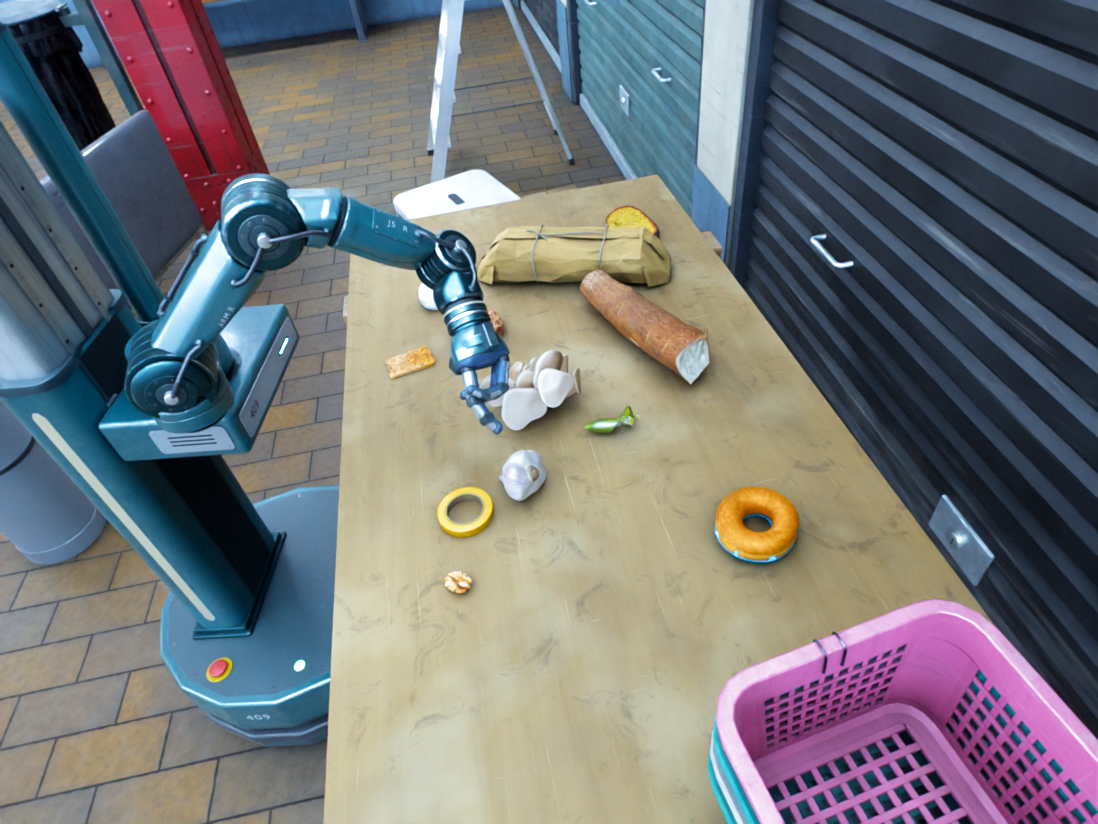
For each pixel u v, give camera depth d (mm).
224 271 774
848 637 486
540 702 687
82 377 951
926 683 538
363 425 1012
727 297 1163
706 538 811
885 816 508
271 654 1299
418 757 659
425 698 701
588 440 947
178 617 1378
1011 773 487
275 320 1122
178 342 809
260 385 1045
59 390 917
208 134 2866
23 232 869
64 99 2756
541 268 1211
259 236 752
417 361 1105
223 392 889
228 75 2960
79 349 955
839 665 494
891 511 815
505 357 890
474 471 924
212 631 1333
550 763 644
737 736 444
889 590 741
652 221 1338
